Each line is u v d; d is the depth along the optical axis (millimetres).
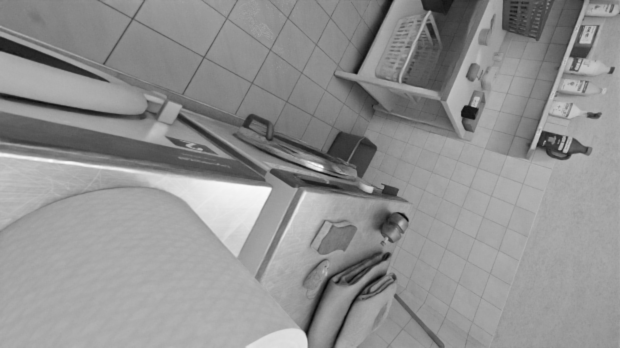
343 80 1592
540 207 1327
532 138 1335
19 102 275
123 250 150
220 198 288
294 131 1388
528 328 1195
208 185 272
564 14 1591
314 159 673
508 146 1487
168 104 454
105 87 332
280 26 1130
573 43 1275
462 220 1469
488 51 1423
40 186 174
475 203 1467
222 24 938
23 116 215
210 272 155
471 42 1104
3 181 161
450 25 1957
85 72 432
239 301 142
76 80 297
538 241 1285
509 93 1585
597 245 1181
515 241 1322
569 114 1259
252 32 1037
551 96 1240
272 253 393
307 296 512
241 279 164
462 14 1940
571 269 1195
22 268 139
